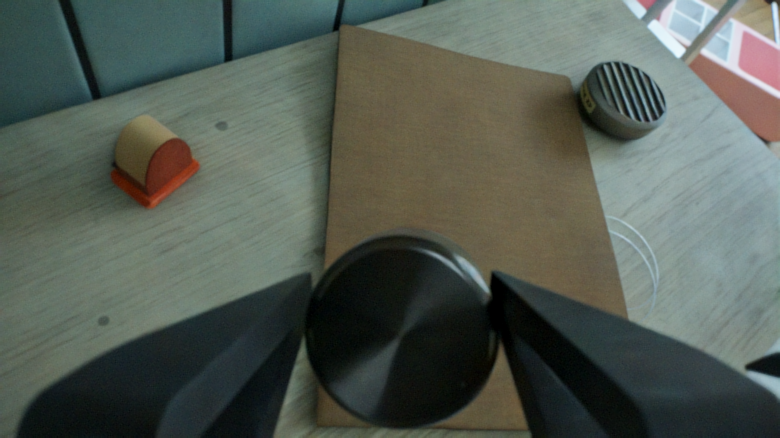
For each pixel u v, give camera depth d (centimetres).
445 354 12.0
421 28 46.4
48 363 27.2
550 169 41.5
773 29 222.3
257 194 34.8
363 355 12.2
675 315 38.5
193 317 10.4
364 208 35.6
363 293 12.1
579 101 47.0
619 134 44.1
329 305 12.2
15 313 27.9
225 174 34.9
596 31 52.7
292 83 39.9
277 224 34.1
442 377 12.1
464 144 40.5
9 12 28.3
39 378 26.7
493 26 49.0
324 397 29.2
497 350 12.1
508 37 48.8
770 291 41.9
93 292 29.4
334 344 12.3
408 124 39.8
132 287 30.0
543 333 10.4
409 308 12.1
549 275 36.7
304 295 13.7
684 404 7.0
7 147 32.1
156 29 34.8
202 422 8.1
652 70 51.8
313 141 37.9
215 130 36.3
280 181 35.7
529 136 42.6
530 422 11.5
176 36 36.2
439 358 12.1
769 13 238.9
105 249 30.6
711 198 45.3
